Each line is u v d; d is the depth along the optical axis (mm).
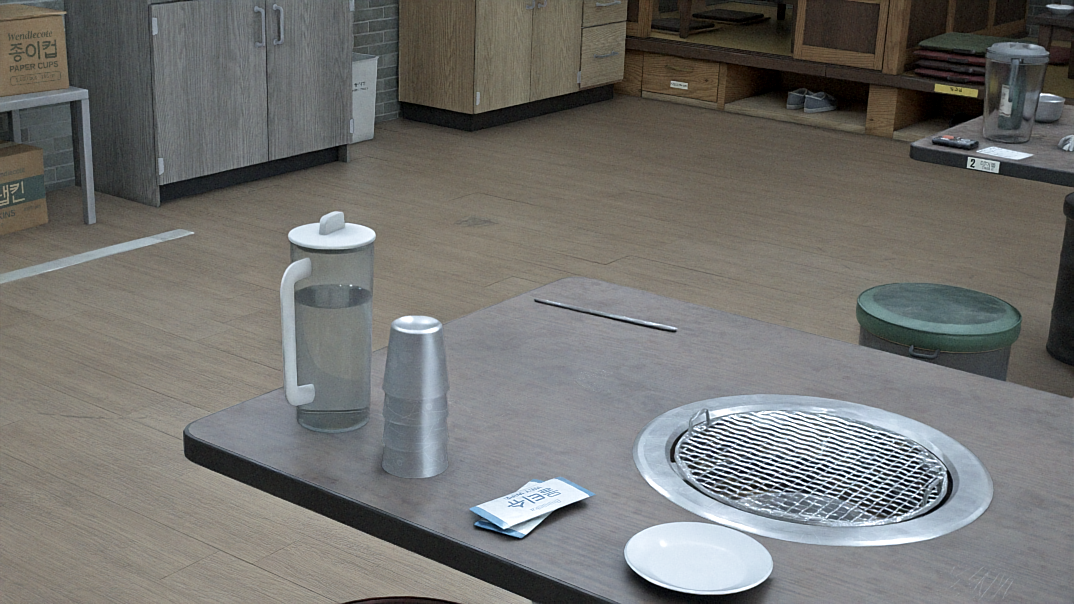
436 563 2867
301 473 1568
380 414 1728
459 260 4785
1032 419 1788
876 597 1363
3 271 4497
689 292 4554
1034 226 5470
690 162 6260
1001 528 1507
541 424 1717
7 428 3396
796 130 6989
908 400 1832
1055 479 1626
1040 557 1450
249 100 5480
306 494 1551
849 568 1414
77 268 4554
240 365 3829
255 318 4177
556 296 2171
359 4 6544
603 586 1364
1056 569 1428
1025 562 1439
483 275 4641
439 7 6577
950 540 1477
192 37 5196
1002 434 1740
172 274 4534
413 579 2805
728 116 7253
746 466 1757
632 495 1548
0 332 3992
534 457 1629
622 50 7464
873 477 1614
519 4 6683
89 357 3841
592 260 4840
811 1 6950
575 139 6612
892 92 6829
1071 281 4025
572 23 7055
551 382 1844
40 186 4960
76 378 3701
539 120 6985
